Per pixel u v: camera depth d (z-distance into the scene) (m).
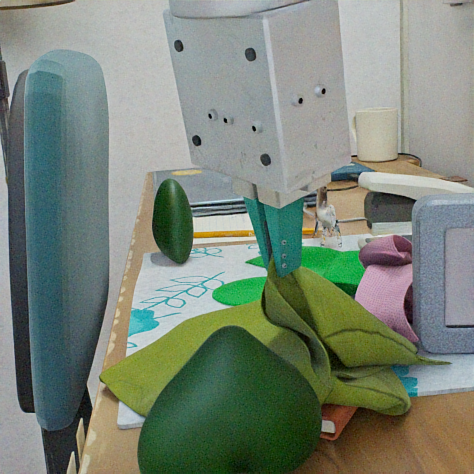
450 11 1.155
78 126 0.612
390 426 0.383
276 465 0.327
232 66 0.329
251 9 0.306
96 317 0.735
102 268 0.806
